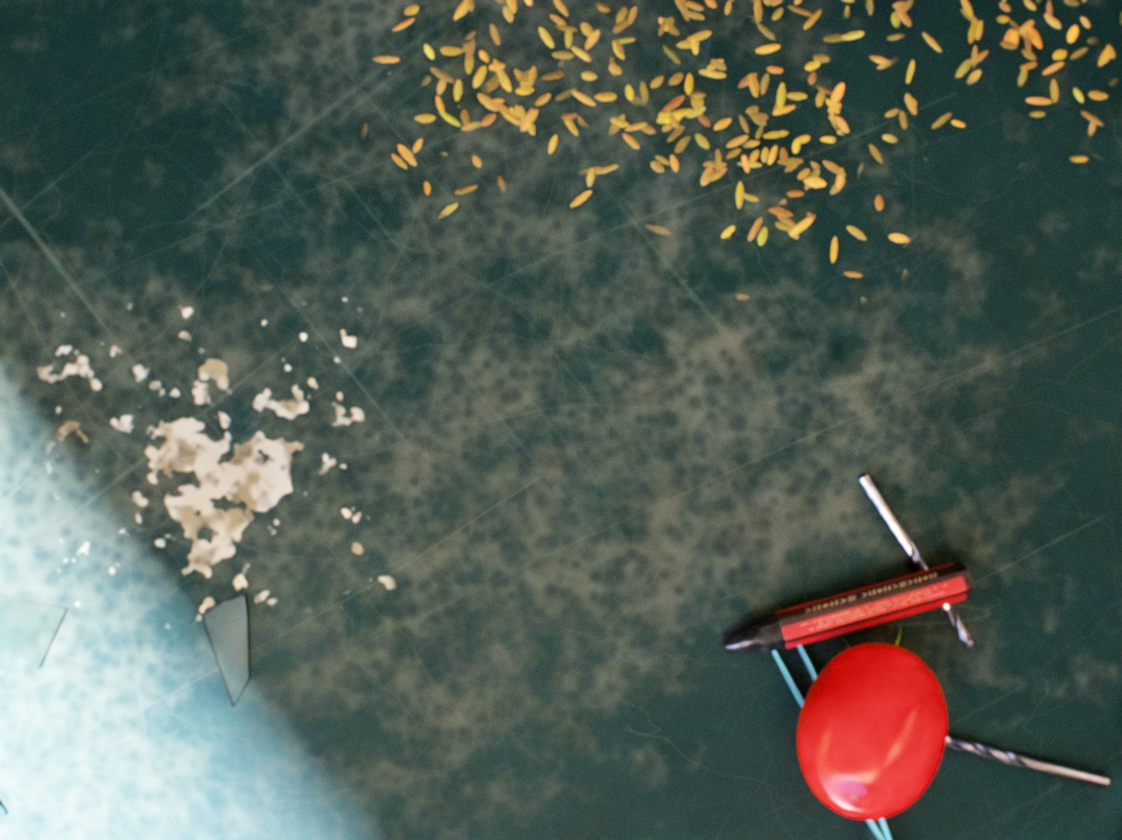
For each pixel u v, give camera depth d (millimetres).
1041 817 451
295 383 459
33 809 453
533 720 453
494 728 453
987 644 454
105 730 454
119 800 453
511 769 453
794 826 451
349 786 453
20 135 463
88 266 461
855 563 455
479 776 453
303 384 459
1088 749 452
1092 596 454
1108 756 452
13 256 461
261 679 454
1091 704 453
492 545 456
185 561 456
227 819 452
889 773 379
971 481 456
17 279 460
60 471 458
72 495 457
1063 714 453
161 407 458
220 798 453
